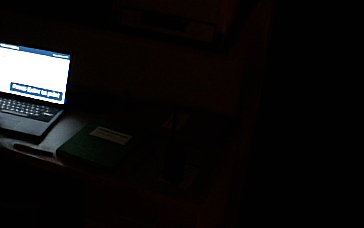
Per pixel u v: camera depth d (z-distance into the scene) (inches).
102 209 68.95
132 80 85.02
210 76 80.20
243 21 64.02
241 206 111.87
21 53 79.76
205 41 61.55
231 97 80.56
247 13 65.58
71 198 100.94
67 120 78.21
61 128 76.02
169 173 66.23
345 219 110.59
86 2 73.31
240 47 63.91
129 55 83.23
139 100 86.21
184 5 60.53
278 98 160.57
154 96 84.96
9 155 69.91
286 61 156.79
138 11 62.70
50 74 79.30
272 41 155.57
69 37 85.44
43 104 80.32
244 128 80.98
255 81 77.07
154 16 61.94
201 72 80.41
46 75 79.45
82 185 98.48
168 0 60.90
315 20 157.19
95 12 69.69
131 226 68.55
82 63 86.77
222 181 76.37
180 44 61.95
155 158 71.52
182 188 66.09
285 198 115.61
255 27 71.95
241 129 81.22
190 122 79.53
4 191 80.56
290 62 156.51
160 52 81.22
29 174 85.25
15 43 79.73
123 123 79.03
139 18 63.01
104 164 67.63
